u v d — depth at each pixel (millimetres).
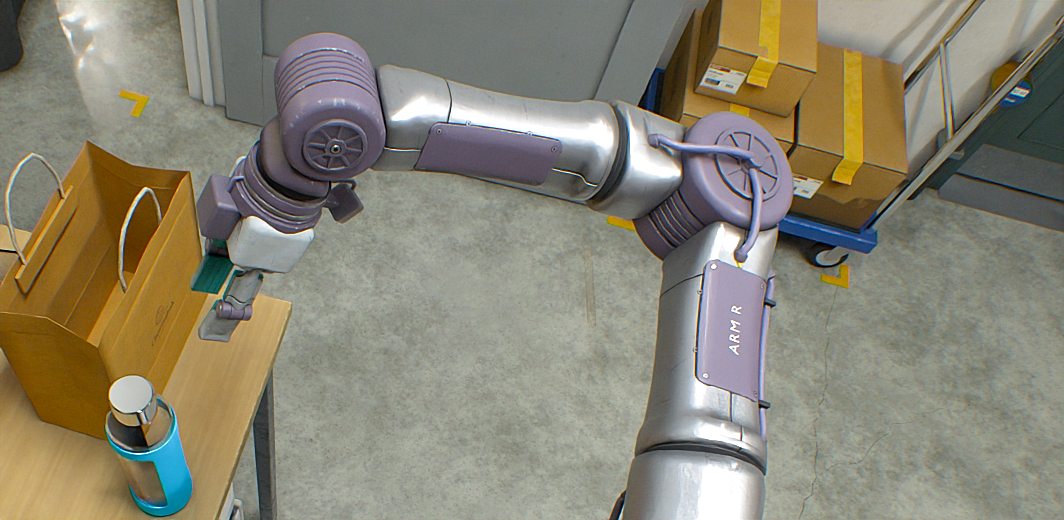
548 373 2178
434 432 2067
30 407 1068
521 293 2275
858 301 2406
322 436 2026
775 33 2058
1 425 1053
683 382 602
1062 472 2241
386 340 2161
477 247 2323
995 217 2615
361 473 1998
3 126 2303
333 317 2172
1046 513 2180
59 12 2507
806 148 2110
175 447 903
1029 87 2193
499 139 598
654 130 638
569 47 2014
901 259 2494
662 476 564
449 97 579
